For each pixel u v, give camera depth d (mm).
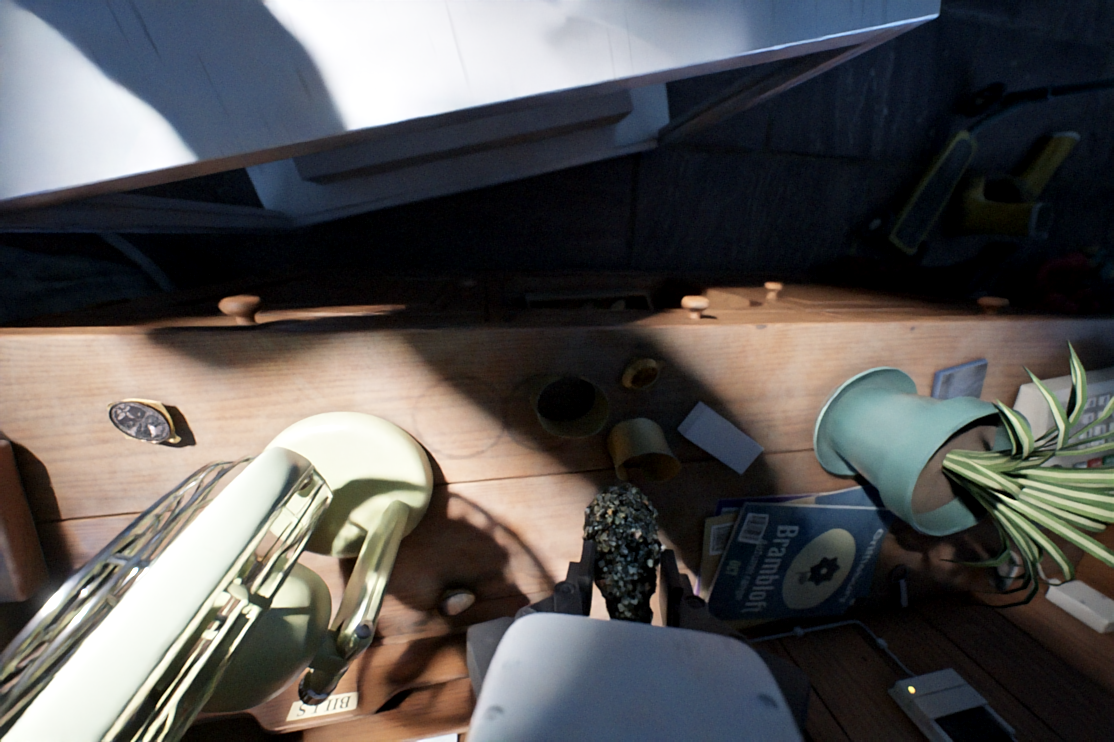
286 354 319
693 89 1104
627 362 385
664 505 456
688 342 392
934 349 464
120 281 876
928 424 348
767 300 772
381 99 337
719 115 739
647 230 1207
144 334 295
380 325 343
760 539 478
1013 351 493
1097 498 330
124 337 292
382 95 336
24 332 286
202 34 301
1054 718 481
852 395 444
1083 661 549
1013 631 589
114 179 320
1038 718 482
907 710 479
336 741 369
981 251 1503
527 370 366
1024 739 459
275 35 310
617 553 214
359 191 892
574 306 1121
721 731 108
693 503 465
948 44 1213
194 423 321
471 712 398
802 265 1362
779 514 476
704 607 176
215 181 950
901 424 374
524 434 388
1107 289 1559
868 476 408
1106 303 1563
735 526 474
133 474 324
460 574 428
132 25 292
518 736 105
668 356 393
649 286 1158
